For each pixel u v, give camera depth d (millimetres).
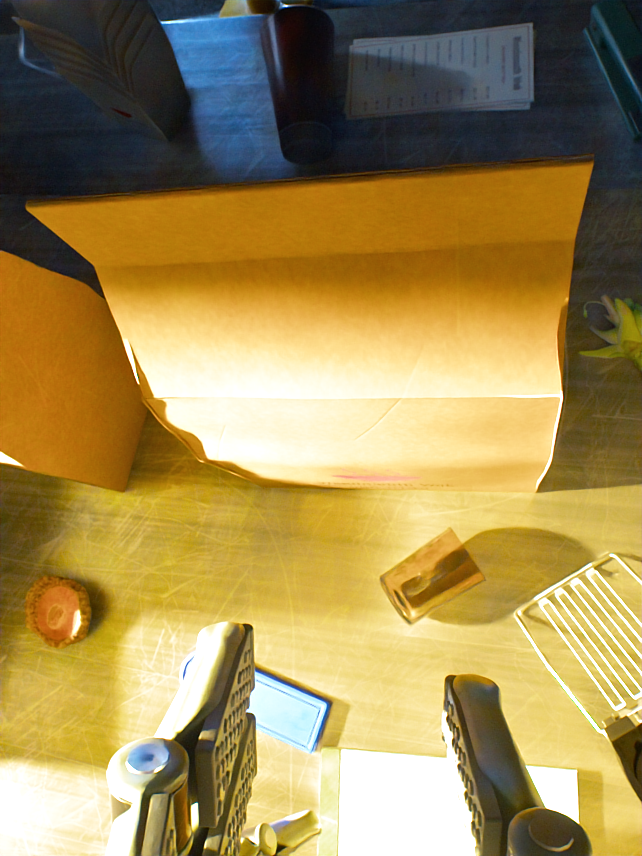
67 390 495
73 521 587
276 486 546
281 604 533
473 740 160
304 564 536
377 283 297
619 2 758
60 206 267
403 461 401
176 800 132
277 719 507
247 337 326
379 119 846
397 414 344
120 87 781
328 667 516
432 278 291
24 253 655
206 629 180
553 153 788
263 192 249
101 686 551
